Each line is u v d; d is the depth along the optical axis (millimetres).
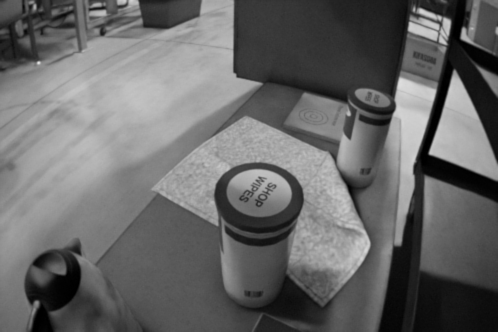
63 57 2021
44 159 1032
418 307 454
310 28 919
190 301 458
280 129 845
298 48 976
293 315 443
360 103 567
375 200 639
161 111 1302
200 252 535
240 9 986
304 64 997
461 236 573
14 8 1582
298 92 1027
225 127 846
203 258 525
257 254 365
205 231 572
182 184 663
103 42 2221
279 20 950
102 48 2087
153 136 1155
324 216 596
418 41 1868
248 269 386
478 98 355
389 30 801
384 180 691
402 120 1313
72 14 3717
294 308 452
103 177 967
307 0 871
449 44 558
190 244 547
